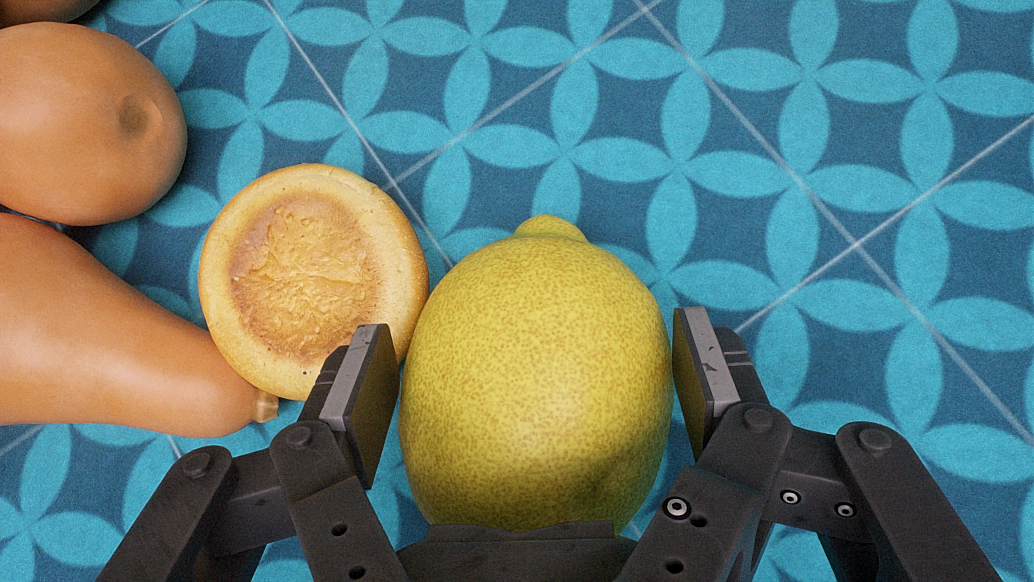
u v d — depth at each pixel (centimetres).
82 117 19.6
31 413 19.7
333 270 20.1
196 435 20.8
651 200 23.0
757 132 23.2
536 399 14.8
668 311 22.1
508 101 24.5
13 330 18.7
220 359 20.8
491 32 25.2
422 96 24.9
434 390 15.9
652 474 16.3
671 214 22.9
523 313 15.5
